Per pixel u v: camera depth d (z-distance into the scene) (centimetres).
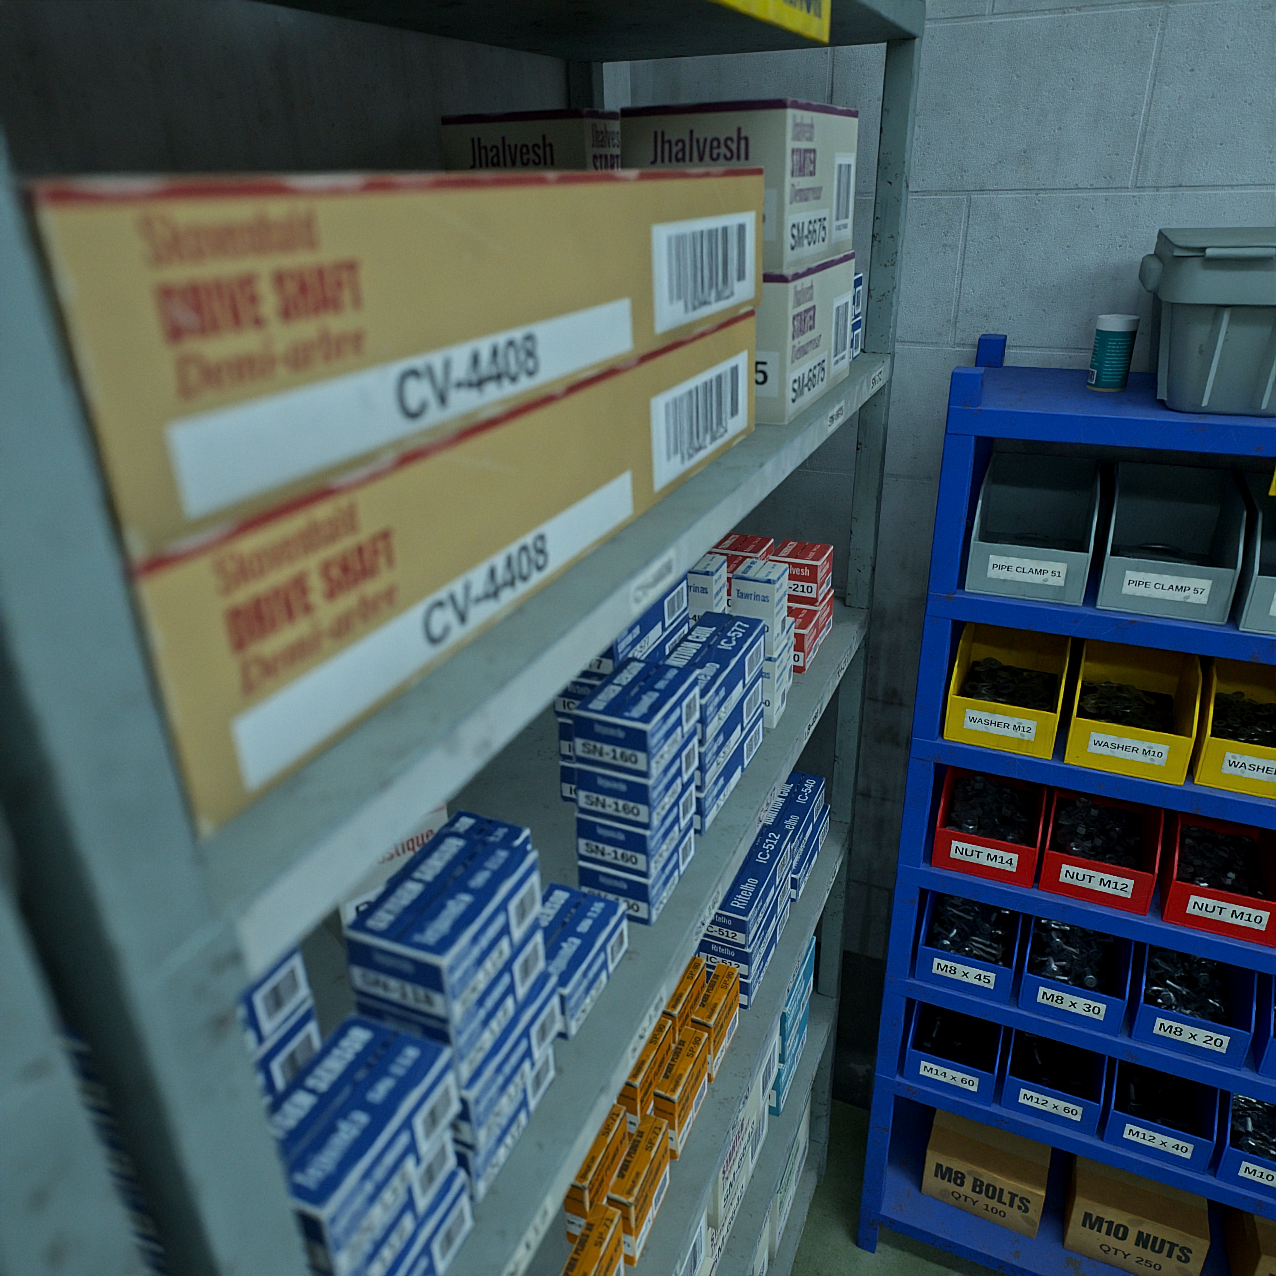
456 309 44.7
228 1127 34.1
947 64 127.6
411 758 40.8
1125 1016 146.4
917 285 139.7
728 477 76.7
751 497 79.0
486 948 56.2
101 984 29.8
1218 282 100.5
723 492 73.2
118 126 72.4
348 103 93.0
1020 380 127.9
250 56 82.1
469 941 54.3
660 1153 97.2
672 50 116.4
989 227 133.2
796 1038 155.7
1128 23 118.7
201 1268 35.6
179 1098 31.8
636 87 144.1
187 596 33.4
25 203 26.9
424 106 103.1
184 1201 33.8
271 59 84.1
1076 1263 169.3
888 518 155.3
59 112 68.3
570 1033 71.6
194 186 31.1
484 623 51.3
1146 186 124.5
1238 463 132.9
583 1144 66.4
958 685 140.0
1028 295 134.6
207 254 31.9
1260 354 103.5
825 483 157.1
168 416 31.4
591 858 82.0
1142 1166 149.8
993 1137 177.6
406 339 41.7
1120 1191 166.0
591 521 61.3
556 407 55.1
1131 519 136.3
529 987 63.1
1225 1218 176.1
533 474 53.8
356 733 42.5
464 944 53.8
